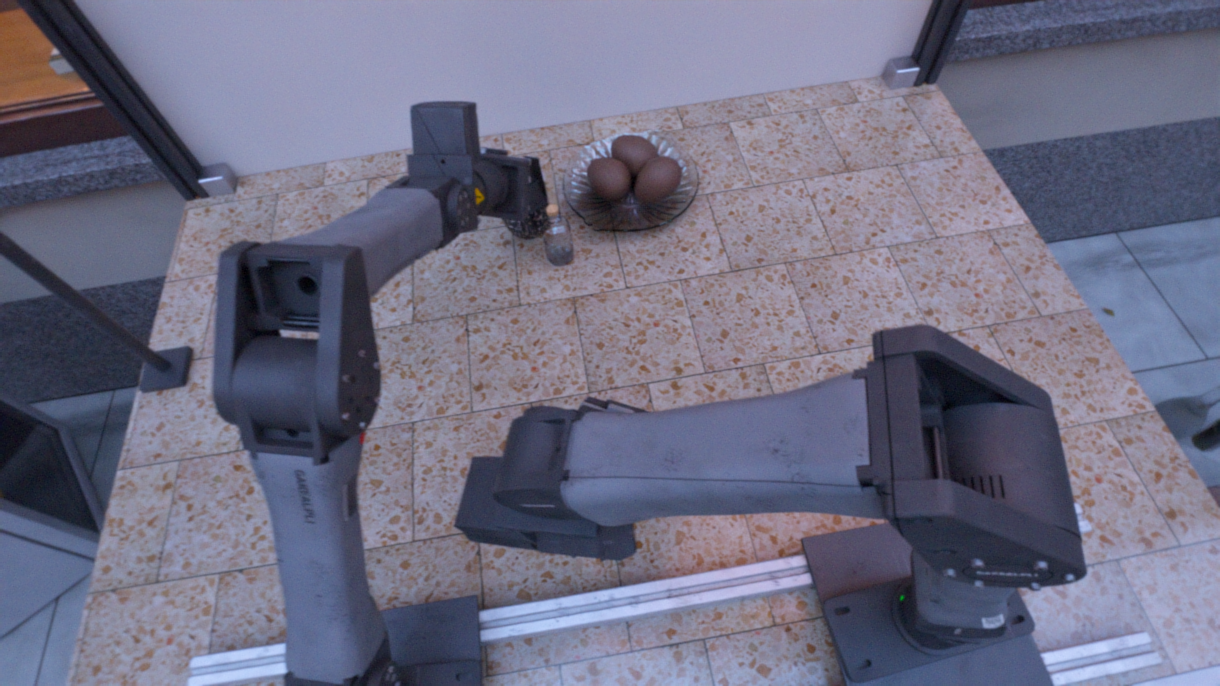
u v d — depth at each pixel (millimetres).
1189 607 620
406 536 713
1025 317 808
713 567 675
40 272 654
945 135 987
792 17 951
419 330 859
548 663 636
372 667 492
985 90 1364
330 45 879
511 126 1045
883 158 969
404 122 1006
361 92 949
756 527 693
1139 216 1866
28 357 1669
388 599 679
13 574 1399
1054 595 636
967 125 1446
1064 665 582
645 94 1031
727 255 891
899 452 256
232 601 687
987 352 785
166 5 797
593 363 814
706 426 324
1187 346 1702
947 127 996
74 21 767
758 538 687
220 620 678
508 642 649
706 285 866
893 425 263
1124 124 1515
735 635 639
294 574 440
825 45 1002
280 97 934
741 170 975
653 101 1046
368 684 482
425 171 632
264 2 815
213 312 899
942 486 239
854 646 585
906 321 816
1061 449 291
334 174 1031
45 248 1355
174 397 829
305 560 435
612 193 914
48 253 1368
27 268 642
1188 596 626
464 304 876
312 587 442
